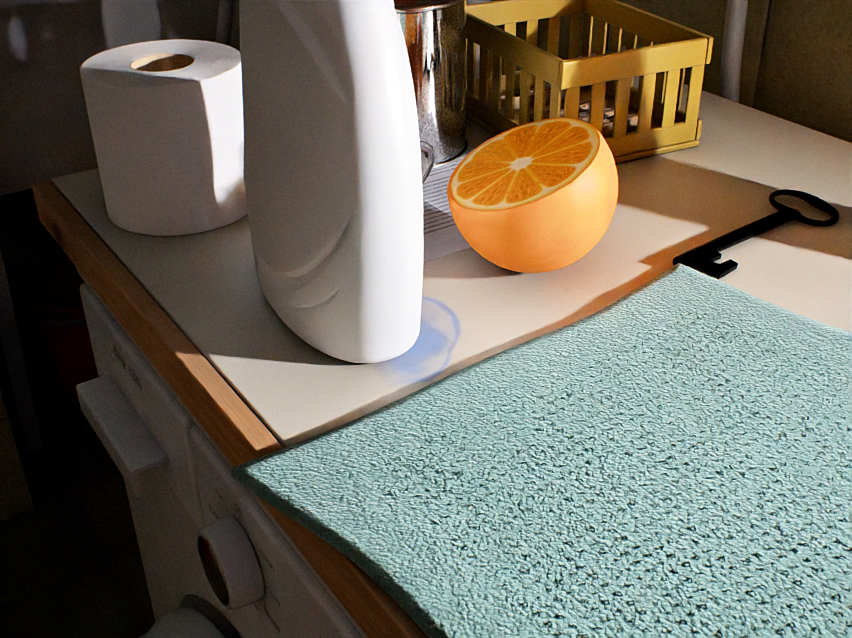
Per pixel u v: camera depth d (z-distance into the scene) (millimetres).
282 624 562
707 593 387
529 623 374
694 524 419
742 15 857
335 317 512
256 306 584
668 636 369
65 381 1986
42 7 1539
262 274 573
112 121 627
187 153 636
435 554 405
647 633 371
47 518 1752
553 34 873
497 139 622
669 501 432
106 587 1613
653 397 496
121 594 1600
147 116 619
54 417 2001
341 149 459
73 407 2029
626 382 507
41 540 1706
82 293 761
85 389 746
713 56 952
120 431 702
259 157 522
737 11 855
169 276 616
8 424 1670
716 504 430
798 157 763
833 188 714
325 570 434
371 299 499
